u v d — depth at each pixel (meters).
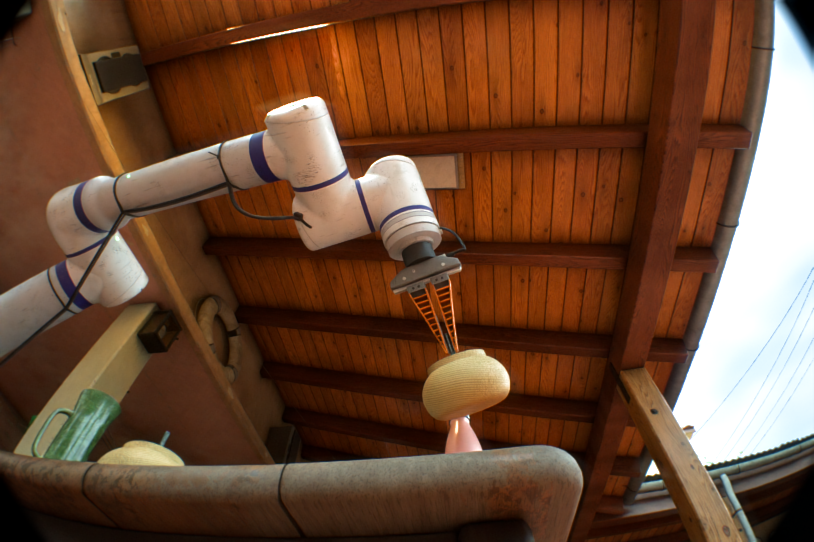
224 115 2.335
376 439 3.544
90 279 0.787
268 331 3.354
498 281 2.441
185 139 2.509
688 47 1.305
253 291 3.124
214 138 2.444
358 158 2.252
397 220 0.639
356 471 0.339
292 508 0.338
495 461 0.330
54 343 2.261
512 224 2.211
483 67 1.822
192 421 2.620
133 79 1.869
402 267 2.587
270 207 2.619
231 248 2.729
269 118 0.591
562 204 2.071
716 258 1.865
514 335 2.538
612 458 2.634
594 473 2.732
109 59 1.689
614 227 2.057
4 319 0.709
